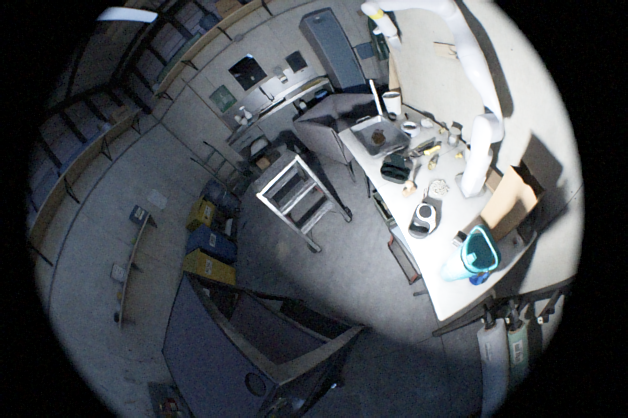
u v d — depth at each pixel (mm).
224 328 322
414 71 568
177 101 1683
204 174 2625
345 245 1385
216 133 2356
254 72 1723
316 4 941
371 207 1442
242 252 2026
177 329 405
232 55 1433
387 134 810
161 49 898
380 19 273
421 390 380
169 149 1953
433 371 439
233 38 1219
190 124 2075
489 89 133
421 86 610
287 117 1950
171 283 1314
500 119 154
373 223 1352
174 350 348
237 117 2109
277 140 2196
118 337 389
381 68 1811
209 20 760
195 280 550
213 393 194
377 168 731
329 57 1413
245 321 712
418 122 733
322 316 966
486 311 318
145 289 973
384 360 697
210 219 1965
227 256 1883
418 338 672
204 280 665
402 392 447
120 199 1011
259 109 2207
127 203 1100
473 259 176
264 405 151
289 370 237
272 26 1196
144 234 1229
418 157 632
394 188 630
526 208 119
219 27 922
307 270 1439
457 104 431
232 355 260
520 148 167
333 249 1424
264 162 2577
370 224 1363
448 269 294
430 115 708
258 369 215
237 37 1203
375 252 1211
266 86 1946
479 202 374
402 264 974
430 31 237
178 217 1807
